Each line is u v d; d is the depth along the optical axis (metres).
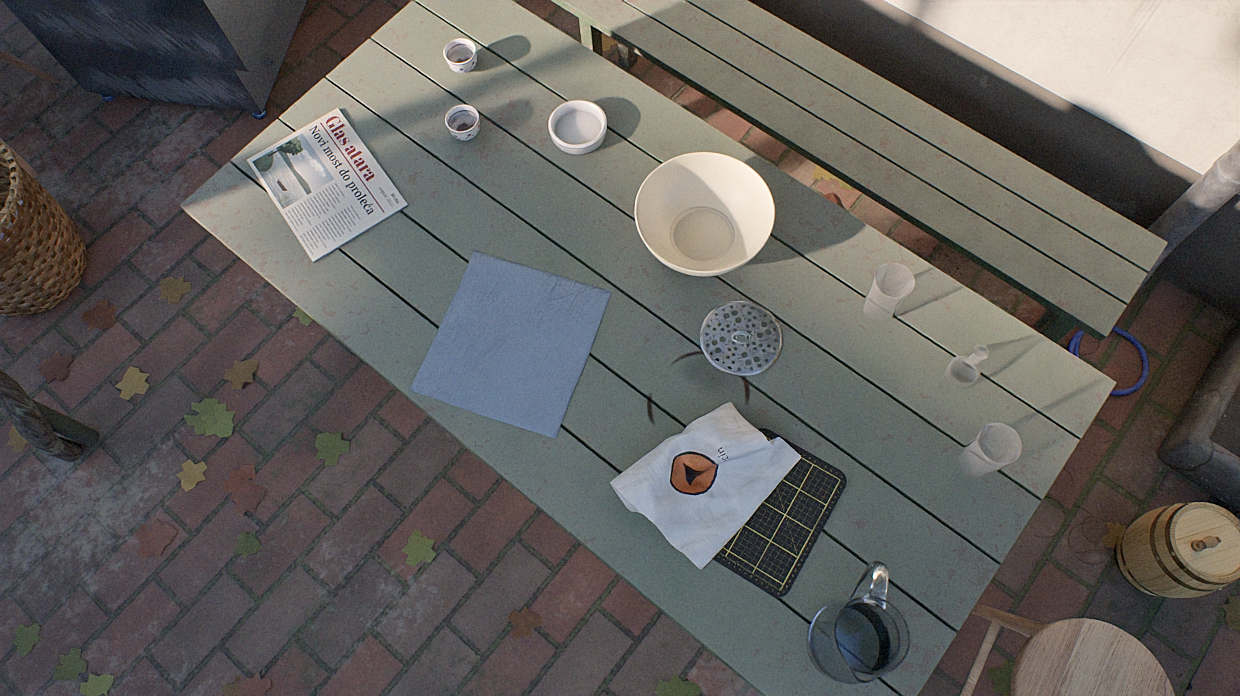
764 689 1.339
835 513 1.440
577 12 2.296
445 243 1.670
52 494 2.277
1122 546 2.059
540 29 1.867
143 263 2.541
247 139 2.701
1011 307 2.382
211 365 2.405
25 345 2.451
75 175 2.673
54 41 2.510
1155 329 2.341
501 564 2.163
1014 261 1.951
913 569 1.400
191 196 1.733
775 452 1.473
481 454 1.502
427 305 1.618
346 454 2.290
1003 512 1.430
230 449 2.307
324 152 1.755
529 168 1.729
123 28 2.399
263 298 2.480
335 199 1.710
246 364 2.395
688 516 1.434
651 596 1.399
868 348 1.552
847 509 1.441
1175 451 2.130
